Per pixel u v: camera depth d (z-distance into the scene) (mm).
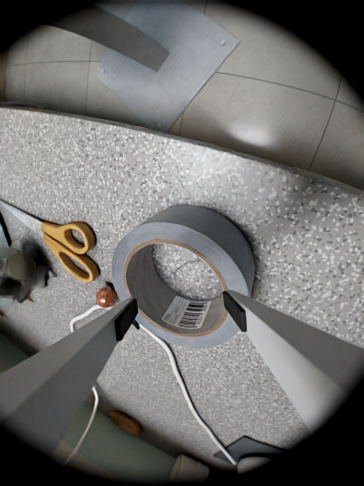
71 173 219
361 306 143
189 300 210
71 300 315
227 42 767
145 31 873
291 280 161
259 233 159
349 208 126
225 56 794
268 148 877
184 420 317
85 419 457
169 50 871
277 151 866
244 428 261
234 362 221
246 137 898
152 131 187
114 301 246
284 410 217
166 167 171
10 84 1360
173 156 166
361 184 764
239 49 770
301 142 812
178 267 205
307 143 804
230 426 272
